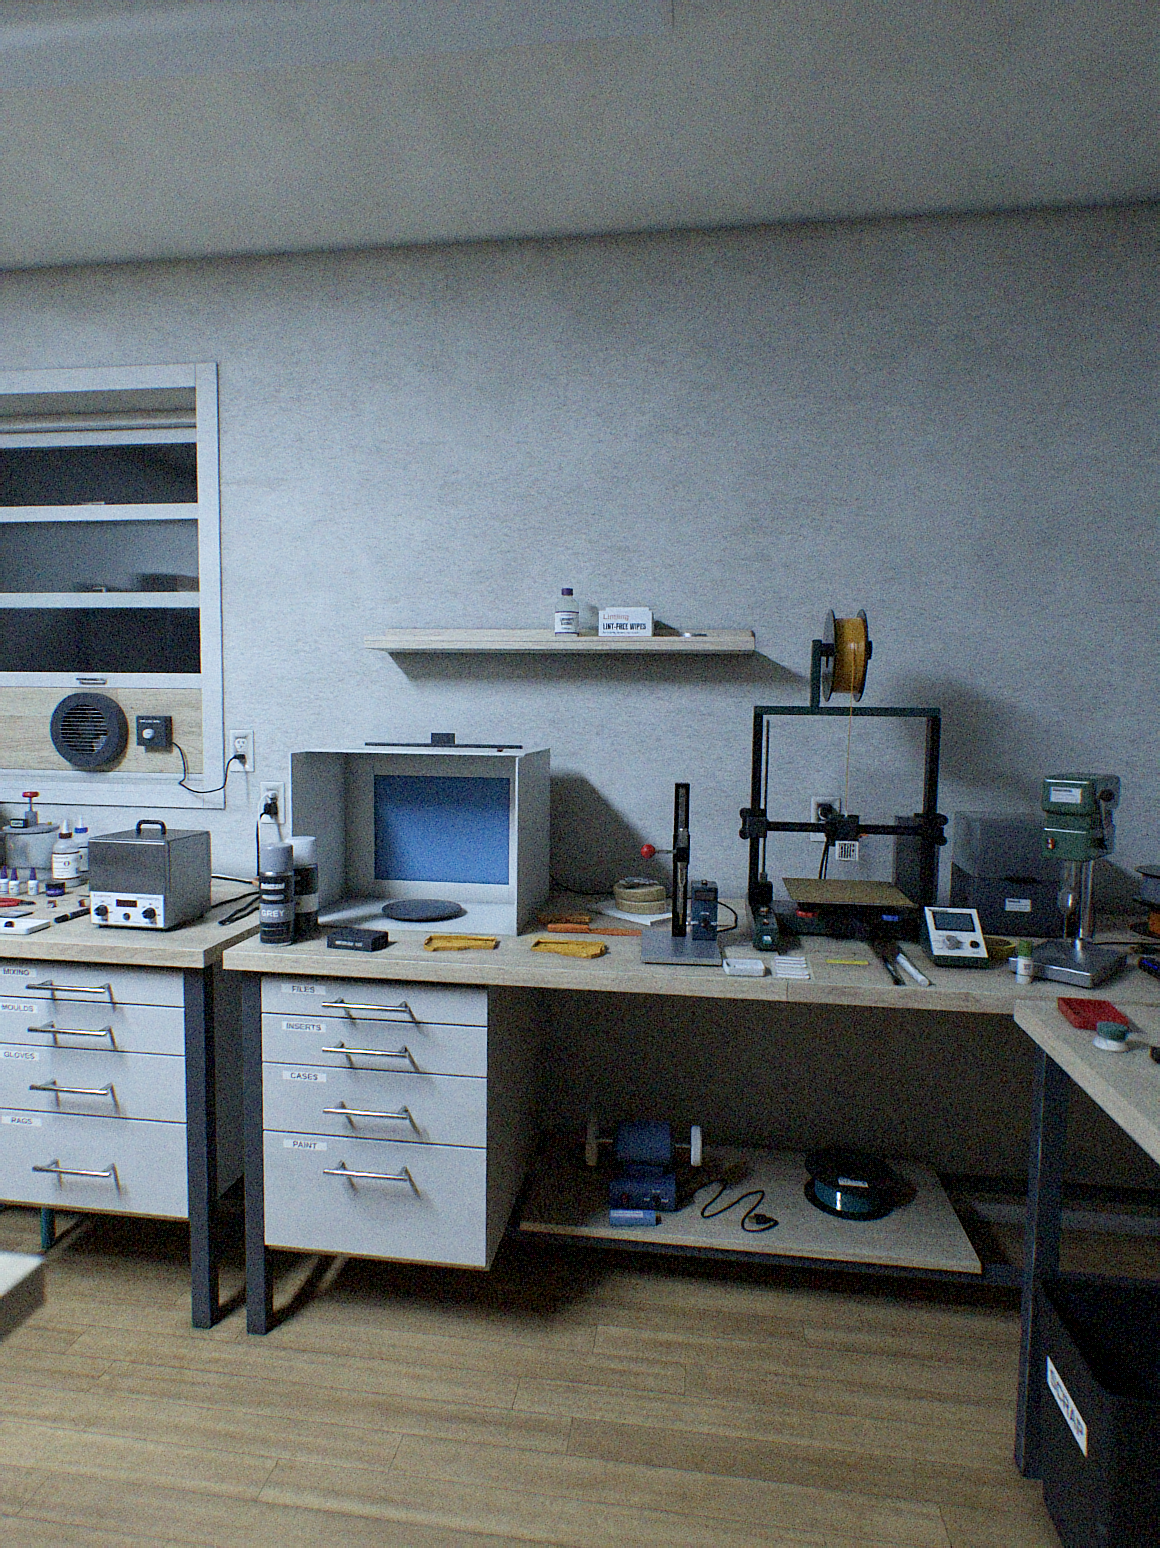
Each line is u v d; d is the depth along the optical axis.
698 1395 1.674
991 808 2.192
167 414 2.584
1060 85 1.671
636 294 2.217
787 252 2.161
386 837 2.208
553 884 2.360
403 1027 1.725
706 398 2.213
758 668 2.244
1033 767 2.172
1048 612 2.141
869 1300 1.952
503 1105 1.855
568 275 2.237
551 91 1.707
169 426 2.619
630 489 2.255
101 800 2.514
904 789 2.217
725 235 2.178
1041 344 2.099
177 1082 1.802
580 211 2.117
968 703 2.181
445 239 2.252
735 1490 1.471
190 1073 1.796
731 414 2.207
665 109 1.753
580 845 2.342
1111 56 1.596
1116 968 1.657
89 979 1.812
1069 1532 1.347
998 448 2.129
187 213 2.149
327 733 2.415
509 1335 1.827
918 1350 1.801
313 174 1.984
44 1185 1.862
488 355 2.279
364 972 1.696
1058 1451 1.382
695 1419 1.617
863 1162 2.096
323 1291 1.957
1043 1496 1.452
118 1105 1.824
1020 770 2.176
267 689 2.429
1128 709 2.132
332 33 1.462
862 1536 1.392
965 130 1.804
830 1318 1.892
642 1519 1.416
